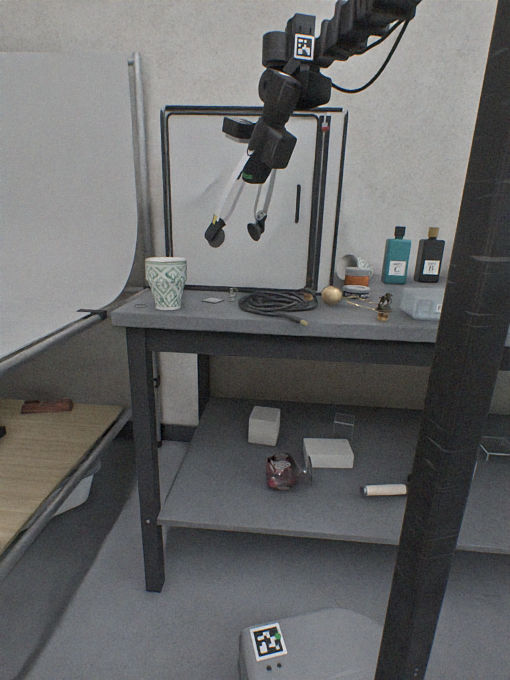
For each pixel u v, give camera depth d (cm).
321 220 93.5
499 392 152.7
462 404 30.8
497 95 25.6
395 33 119.7
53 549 114.0
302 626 78.8
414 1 43.2
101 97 122.8
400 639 39.7
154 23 123.7
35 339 82.0
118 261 131.9
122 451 161.4
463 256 29.1
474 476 114.1
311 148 89.0
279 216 94.1
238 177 69.1
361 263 116.2
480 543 90.4
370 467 116.8
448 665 87.5
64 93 123.3
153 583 101.2
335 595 102.8
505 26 24.8
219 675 84.2
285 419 142.7
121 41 125.9
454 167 129.7
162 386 163.3
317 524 94.5
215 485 106.9
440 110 125.0
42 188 132.8
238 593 102.5
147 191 134.3
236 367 158.0
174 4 121.7
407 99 124.8
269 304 82.1
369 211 136.0
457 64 120.9
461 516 35.0
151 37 124.9
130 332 80.1
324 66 63.8
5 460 101.3
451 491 33.6
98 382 165.0
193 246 97.9
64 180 131.5
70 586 103.0
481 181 27.1
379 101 125.5
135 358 81.8
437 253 121.7
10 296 119.5
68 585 103.2
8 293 121.7
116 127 125.2
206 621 95.2
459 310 29.7
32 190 133.3
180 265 76.9
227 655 88.0
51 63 121.0
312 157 89.6
